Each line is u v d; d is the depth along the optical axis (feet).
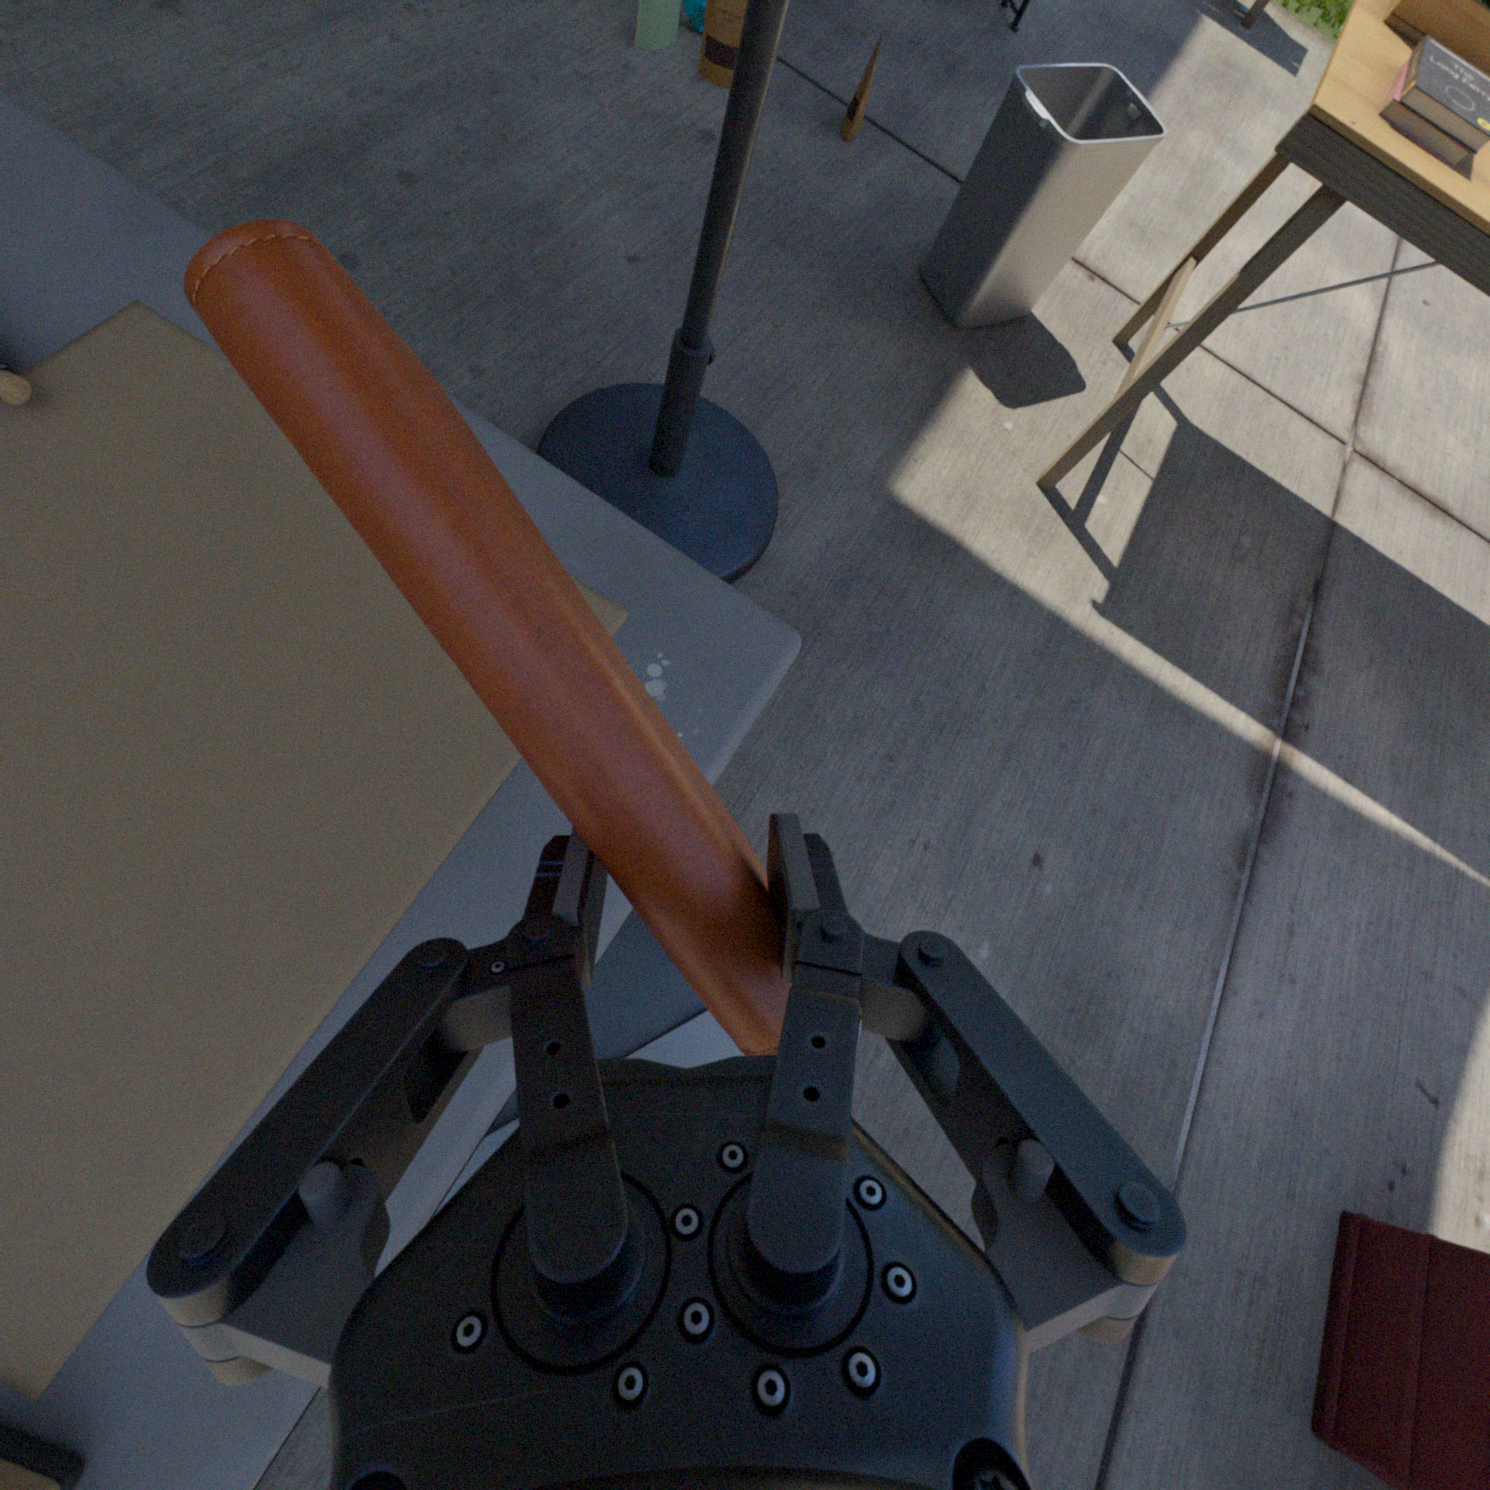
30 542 1.195
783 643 1.480
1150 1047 3.973
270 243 0.399
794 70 6.476
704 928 0.501
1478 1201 4.125
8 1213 0.909
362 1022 0.382
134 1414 0.875
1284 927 4.468
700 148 5.753
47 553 1.196
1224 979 4.246
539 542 0.610
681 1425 0.244
